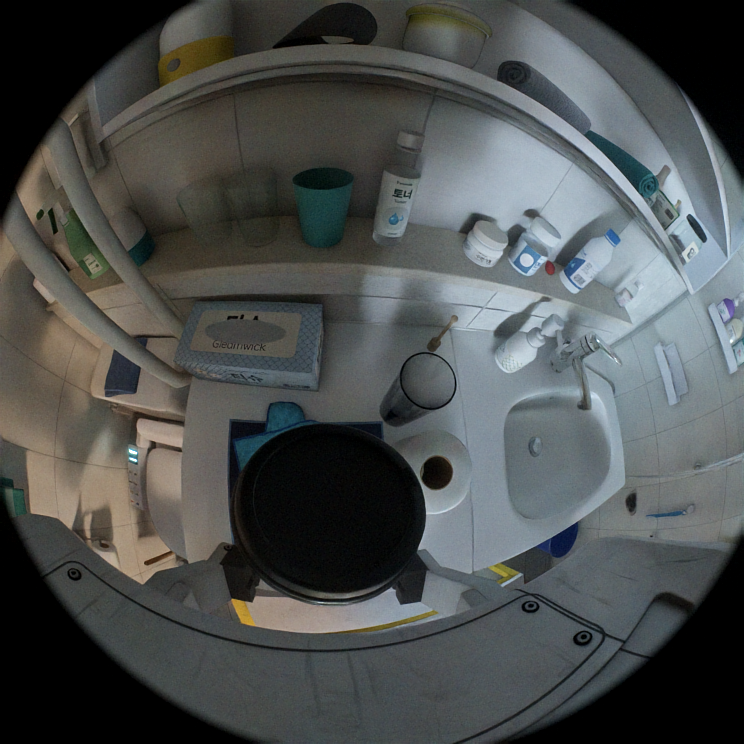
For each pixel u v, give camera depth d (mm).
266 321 316
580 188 232
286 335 313
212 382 347
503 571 436
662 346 510
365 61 61
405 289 359
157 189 193
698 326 302
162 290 285
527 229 345
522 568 891
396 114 183
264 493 55
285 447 71
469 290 362
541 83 63
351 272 303
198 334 289
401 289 359
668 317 471
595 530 691
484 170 252
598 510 729
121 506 384
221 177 226
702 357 286
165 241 268
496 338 485
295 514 53
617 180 99
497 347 468
